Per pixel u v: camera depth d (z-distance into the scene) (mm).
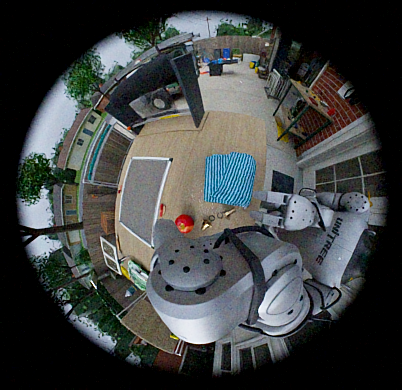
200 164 333
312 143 525
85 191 781
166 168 355
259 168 288
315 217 85
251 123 300
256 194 197
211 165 305
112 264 1237
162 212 340
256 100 1091
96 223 1051
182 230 264
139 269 355
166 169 353
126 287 1055
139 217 381
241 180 271
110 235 1367
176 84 976
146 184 381
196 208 325
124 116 249
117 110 203
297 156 890
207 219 315
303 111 311
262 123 288
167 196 352
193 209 327
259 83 1064
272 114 1016
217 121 333
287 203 130
